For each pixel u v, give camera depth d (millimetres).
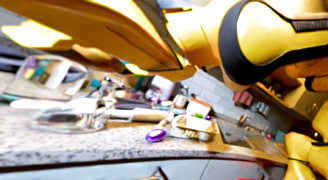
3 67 411
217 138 500
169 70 205
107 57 175
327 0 1167
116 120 355
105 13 110
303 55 152
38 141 243
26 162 231
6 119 270
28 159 230
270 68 130
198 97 815
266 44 112
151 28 149
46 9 109
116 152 266
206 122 526
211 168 427
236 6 108
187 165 372
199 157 384
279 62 134
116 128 322
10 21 528
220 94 894
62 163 258
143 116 375
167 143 326
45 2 103
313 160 335
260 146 894
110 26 128
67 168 263
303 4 1062
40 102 292
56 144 244
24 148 228
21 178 249
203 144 395
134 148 276
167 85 629
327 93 1231
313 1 1104
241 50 107
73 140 259
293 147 395
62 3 104
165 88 629
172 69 202
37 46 142
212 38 177
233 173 502
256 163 574
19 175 247
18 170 245
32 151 229
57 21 116
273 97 954
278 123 1469
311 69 231
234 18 104
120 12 113
